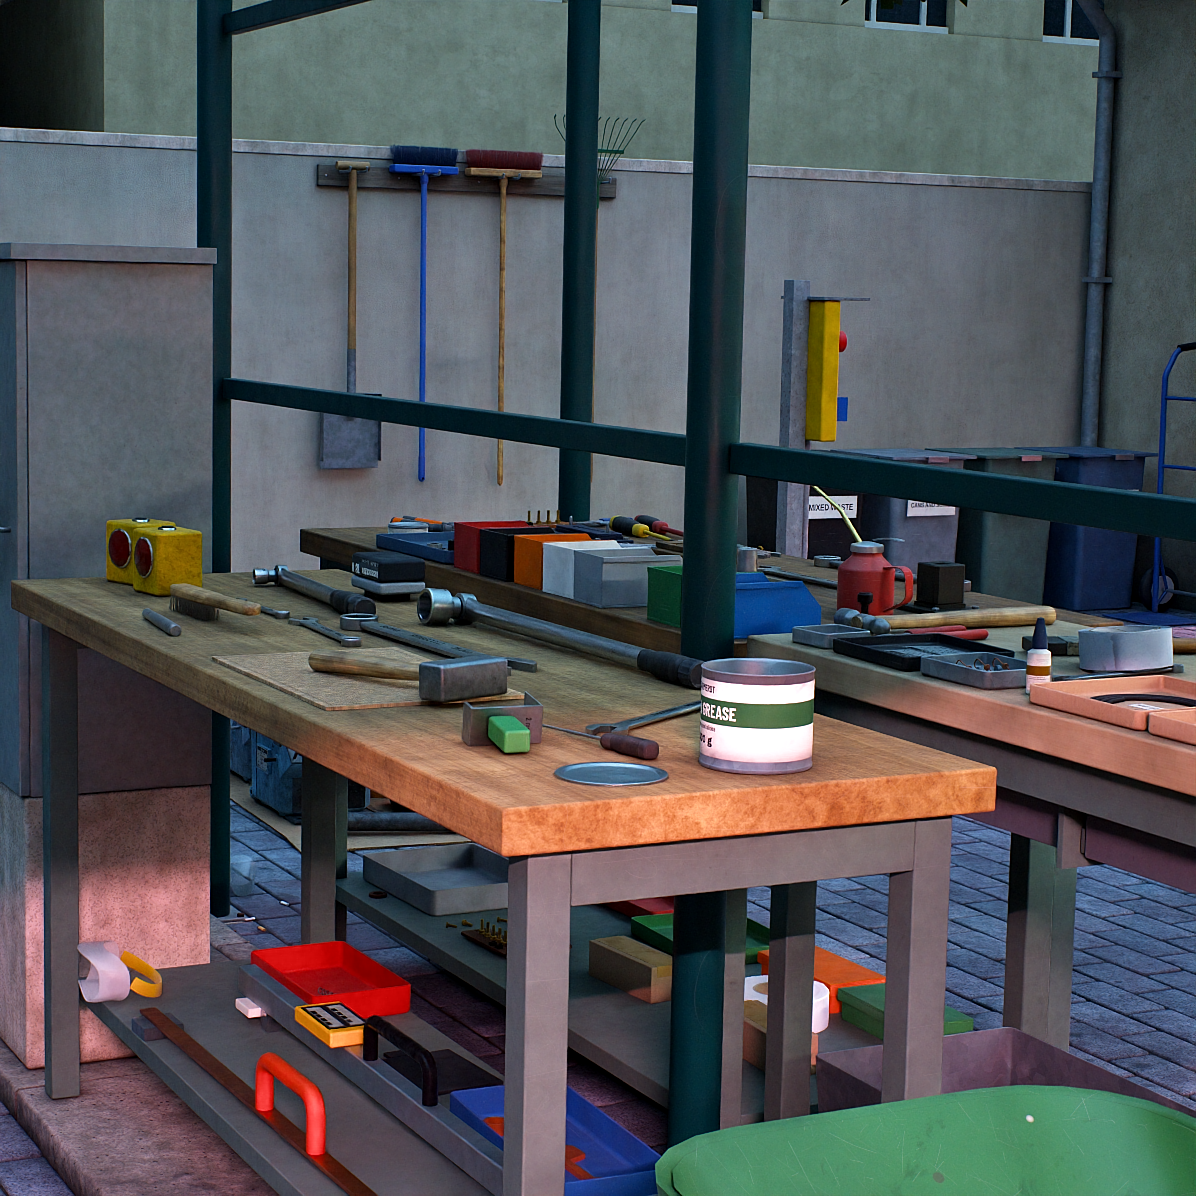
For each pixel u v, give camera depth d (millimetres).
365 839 5836
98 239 9009
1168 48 10562
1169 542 10679
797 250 10367
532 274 9822
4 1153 3702
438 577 4082
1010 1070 3347
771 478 3064
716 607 3172
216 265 4915
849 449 10331
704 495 3154
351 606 3388
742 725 2359
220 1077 3310
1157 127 10645
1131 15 10770
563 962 2265
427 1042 3569
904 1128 2172
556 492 9990
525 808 2194
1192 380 10507
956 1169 2158
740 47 3088
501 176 9588
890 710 2952
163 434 3937
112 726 3957
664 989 3935
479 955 4190
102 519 3908
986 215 10783
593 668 3010
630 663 2981
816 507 9794
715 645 3179
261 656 3020
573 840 2220
